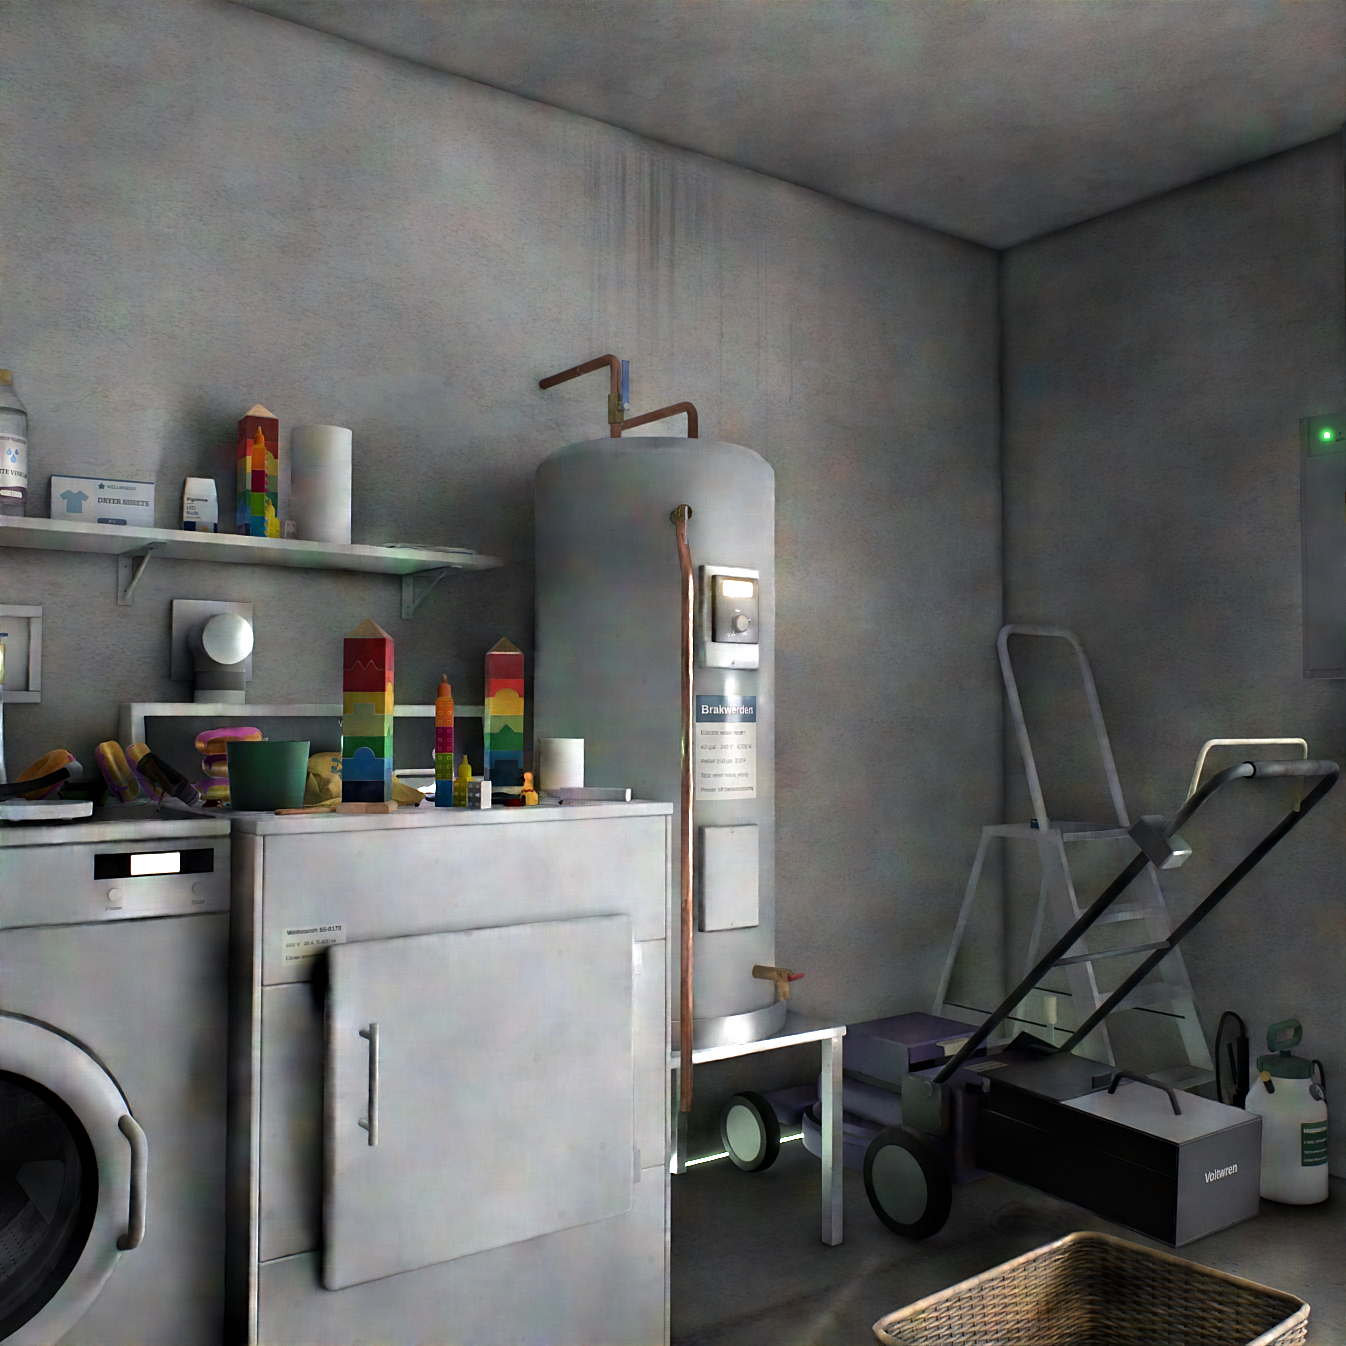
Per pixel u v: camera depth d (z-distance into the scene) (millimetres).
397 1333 1849
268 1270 1744
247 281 2577
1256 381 3274
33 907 1630
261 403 2587
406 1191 1827
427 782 2533
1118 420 3589
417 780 2522
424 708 2573
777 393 3389
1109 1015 3568
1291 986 3167
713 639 2528
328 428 2472
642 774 2517
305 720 2419
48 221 2365
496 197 2914
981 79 2875
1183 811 2289
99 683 2395
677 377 3199
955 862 3740
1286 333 3215
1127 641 3550
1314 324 3160
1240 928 3274
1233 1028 3283
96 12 2423
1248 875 3261
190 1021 1742
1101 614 3618
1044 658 3766
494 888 1960
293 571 2616
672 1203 2892
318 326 2661
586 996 2010
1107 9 2589
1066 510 3717
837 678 3487
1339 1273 2530
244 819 1785
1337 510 2982
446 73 2849
